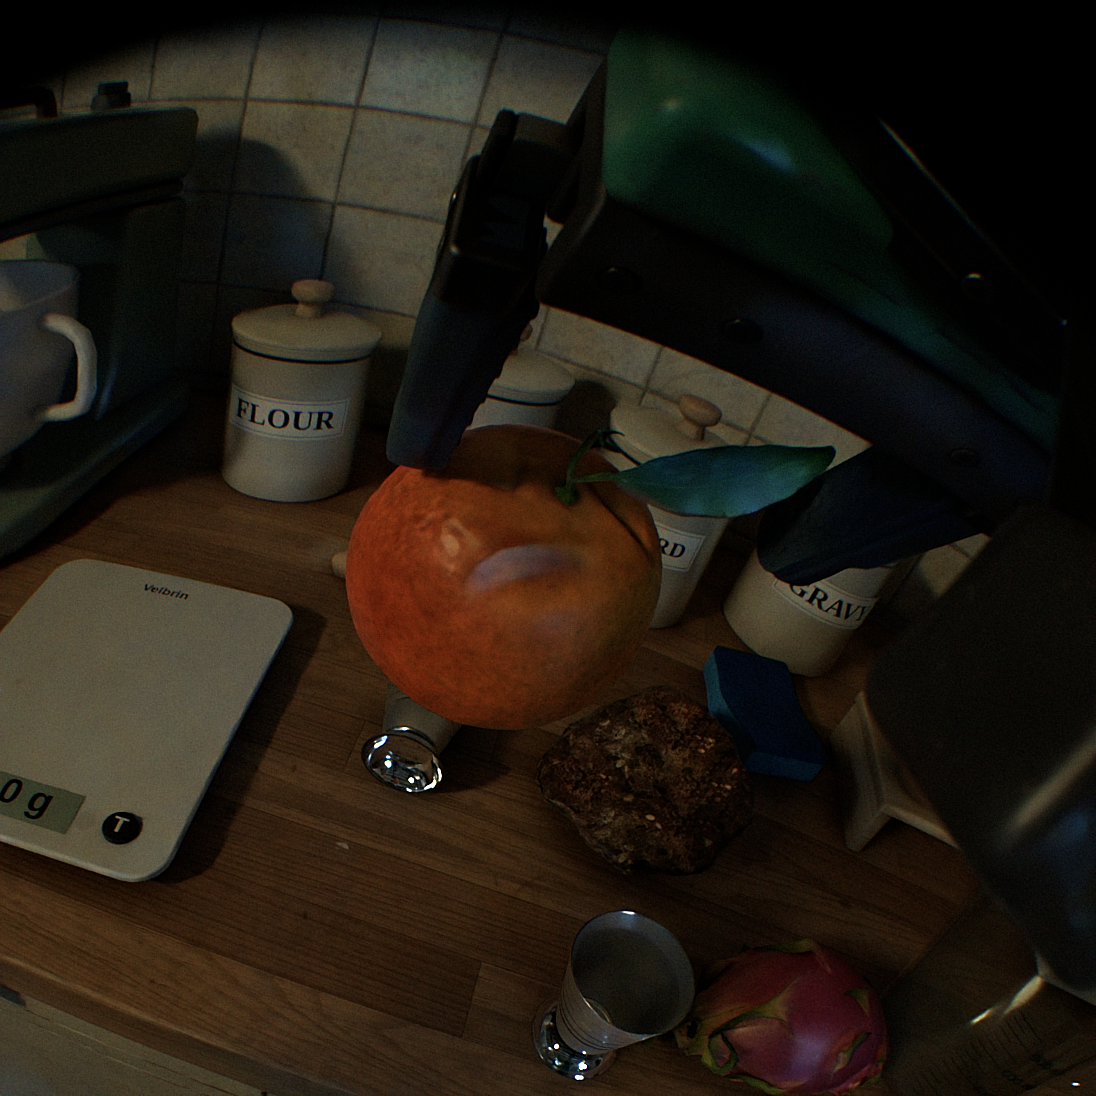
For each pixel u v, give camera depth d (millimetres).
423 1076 350
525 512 135
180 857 384
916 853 509
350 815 419
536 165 62
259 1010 351
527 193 67
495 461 137
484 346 88
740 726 499
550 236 491
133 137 337
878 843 503
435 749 416
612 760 431
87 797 370
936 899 488
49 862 367
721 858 459
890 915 468
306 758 434
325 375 481
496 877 416
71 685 407
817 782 521
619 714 441
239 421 518
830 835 494
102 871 353
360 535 153
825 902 459
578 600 139
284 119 428
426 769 427
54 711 395
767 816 488
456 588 139
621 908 423
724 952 421
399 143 440
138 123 329
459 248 68
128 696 410
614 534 139
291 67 380
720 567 660
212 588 471
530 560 137
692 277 58
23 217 318
